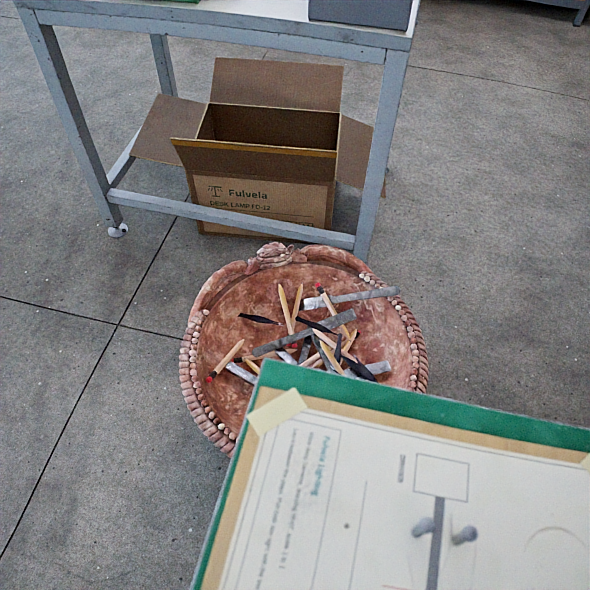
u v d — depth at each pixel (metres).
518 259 1.460
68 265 1.409
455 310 1.347
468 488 0.318
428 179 1.658
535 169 1.705
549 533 0.300
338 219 1.540
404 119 1.853
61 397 1.173
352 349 1.094
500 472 0.324
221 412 0.945
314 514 0.307
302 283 1.142
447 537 0.300
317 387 0.371
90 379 1.203
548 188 1.649
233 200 1.358
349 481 0.319
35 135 1.758
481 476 0.322
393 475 0.322
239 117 1.483
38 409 1.152
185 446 1.112
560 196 1.627
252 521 0.304
